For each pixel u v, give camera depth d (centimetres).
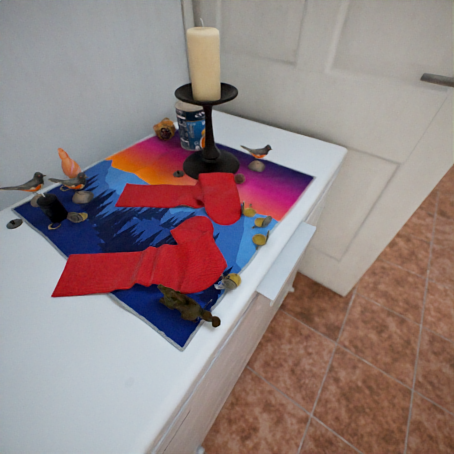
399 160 72.2
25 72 54.1
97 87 67.9
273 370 103.3
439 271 138.2
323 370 103.3
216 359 37.9
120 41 67.8
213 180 54.8
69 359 30.8
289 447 86.4
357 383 100.1
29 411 27.1
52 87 59.4
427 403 95.5
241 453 85.3
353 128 74.5
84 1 57.4
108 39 65.1
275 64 77.0
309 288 130.4
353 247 102.6
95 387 28.7
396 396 97.0
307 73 72.9
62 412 27.1
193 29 40.6
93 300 36.4
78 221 47.1
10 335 32.8
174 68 86.6
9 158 58.3
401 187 76.4
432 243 153.0
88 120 69.7
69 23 56.8
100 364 30.4
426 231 159.9
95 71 65.8
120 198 52.3
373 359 106.4
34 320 34.2
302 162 63.4
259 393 97.6
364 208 89.5
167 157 63.7
